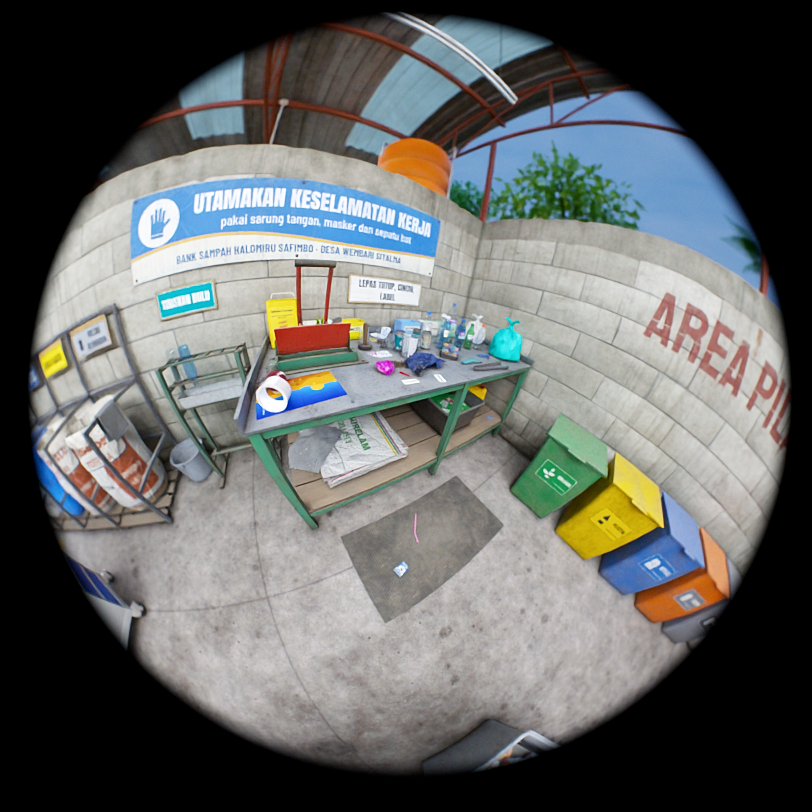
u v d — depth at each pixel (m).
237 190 0.369
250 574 0.466
